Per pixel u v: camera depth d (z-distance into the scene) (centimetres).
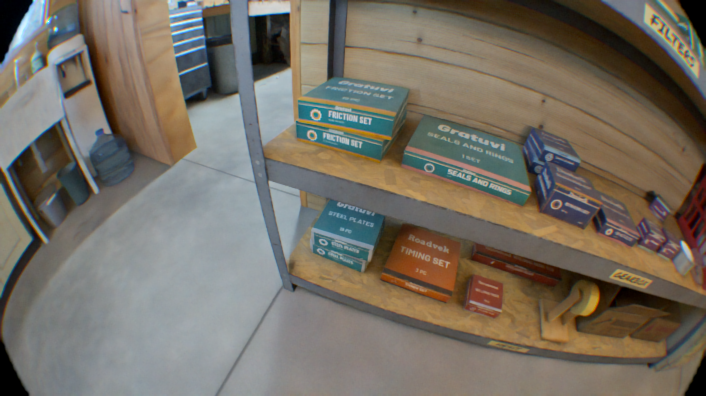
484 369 65.4
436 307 70.6
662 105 34.3
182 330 67.1
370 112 43.4
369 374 65.1
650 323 45.8
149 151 132.7
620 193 51.6
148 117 111.0
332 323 76.8
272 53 336.2
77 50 73.8
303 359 67.0
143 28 81.2
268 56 319.4
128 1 64.8
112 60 92.5
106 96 116.3
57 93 63.6
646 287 31.3
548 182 40.2
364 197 45.1
